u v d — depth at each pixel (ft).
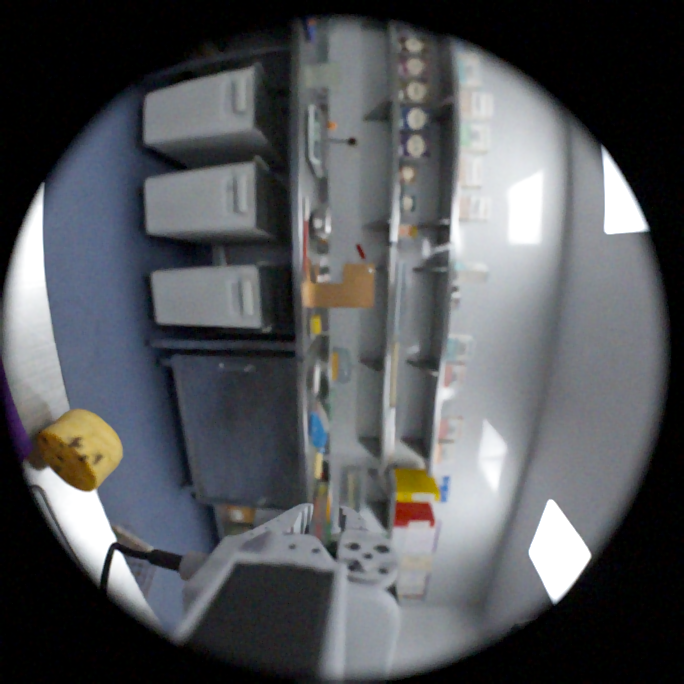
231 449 5.602
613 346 4.722
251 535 0.384
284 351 5.418
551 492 6.272
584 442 5.364
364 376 7.164
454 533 8.184
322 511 7.152
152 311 5.238
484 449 7.404
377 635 0.230
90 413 0.730
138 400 4.895
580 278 5.619
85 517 0.814
